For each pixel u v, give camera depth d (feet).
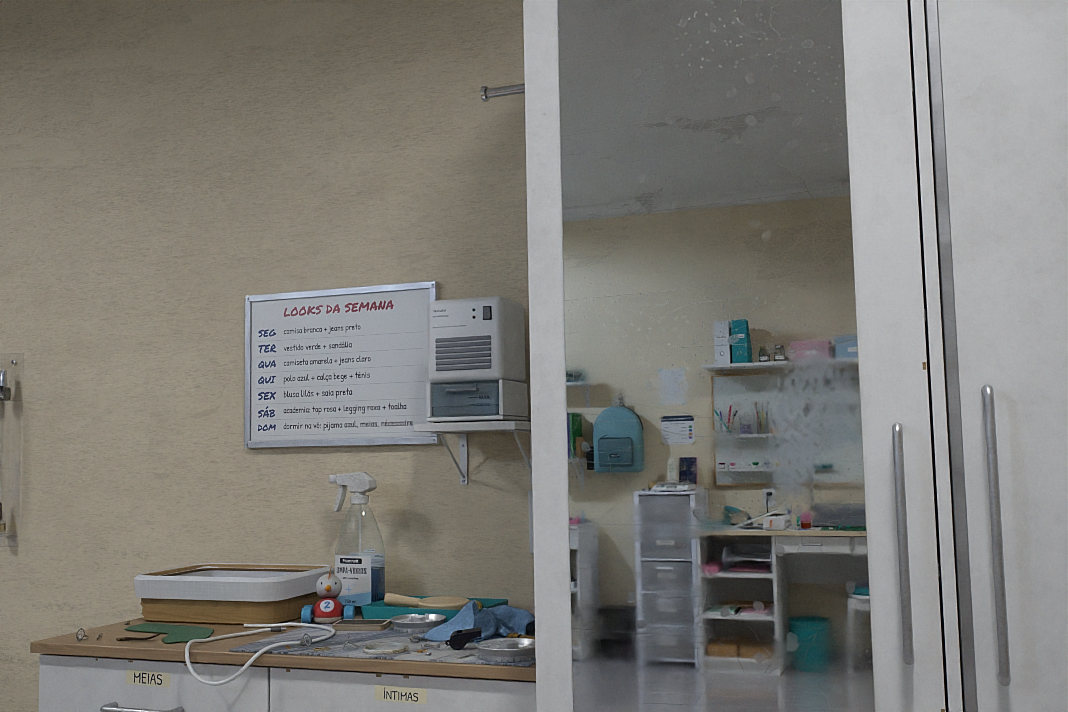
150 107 7.830
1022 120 4.028
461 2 7.042
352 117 7.249
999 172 4.040
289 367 7.211
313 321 7.178
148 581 6.450
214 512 7.361
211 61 7.680
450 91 7.015
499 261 6.799
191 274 7.587
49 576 7.790
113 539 7.626
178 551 7.433
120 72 7.950
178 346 7.574
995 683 3.903
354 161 7.215
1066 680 3.826
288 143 7.404
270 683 5.364
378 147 7.162
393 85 7.162
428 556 6.797
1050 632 3.856
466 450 6.755
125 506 7.615
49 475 7.865
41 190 8.113
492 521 6.671
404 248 7.034
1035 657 3.866
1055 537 3.876
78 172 8.007
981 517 3.964
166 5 7.857
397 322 6.965
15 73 8.297
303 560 7.097
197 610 6.368
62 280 7.974
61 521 7.794
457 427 6.197
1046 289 3.953
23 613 7.842
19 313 8.087
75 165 8.022
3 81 8.331
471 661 4.996
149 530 7.529
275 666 5.322
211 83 7.664
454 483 6.778
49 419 7.908
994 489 3.845
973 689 3.919
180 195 7.675
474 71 6.968
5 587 7.918
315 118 7.347
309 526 7.103
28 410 7.981
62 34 8.169
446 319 6.335
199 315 7.536
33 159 8.164
